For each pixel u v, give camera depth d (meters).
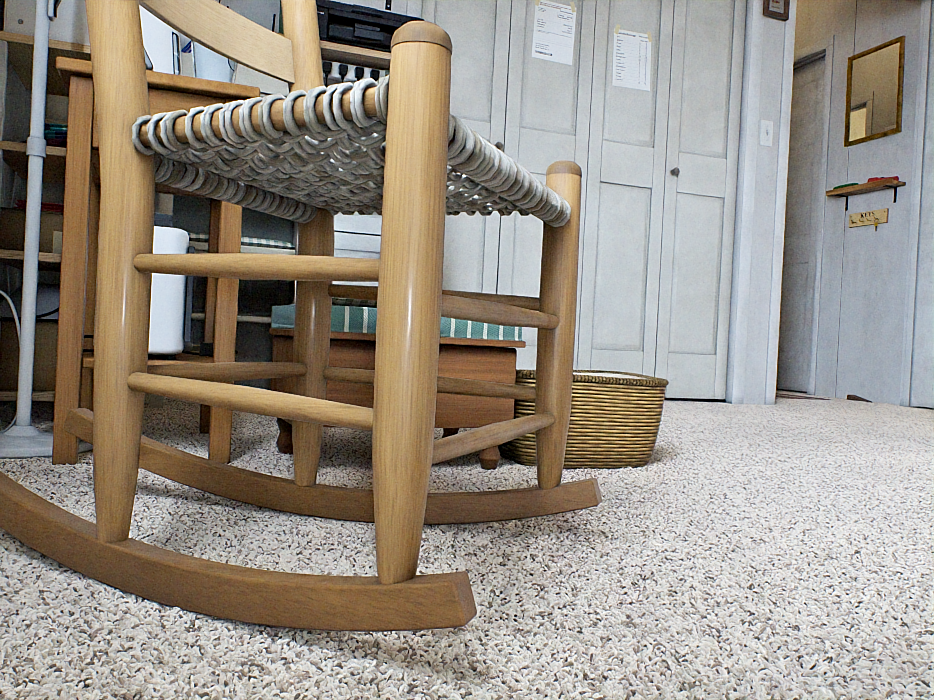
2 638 0.575
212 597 0.616
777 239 3.563
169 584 0.640
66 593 0.658
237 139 0.627
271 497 0.981
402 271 0.524
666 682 0.552
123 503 0.687
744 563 0.859
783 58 3.556
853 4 4.500
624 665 0.573
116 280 0.674
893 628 0.678
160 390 0.658
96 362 0.679
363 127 0.602
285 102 0.584
